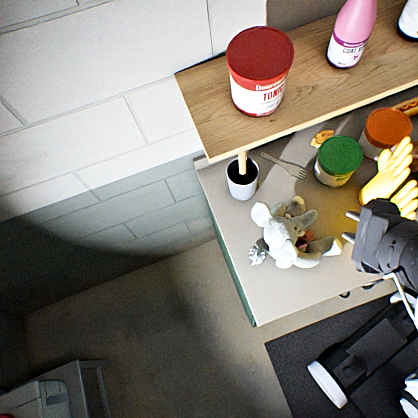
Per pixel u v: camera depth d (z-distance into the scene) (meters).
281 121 0.799
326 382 1.655
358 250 0.611
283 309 1.099
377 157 1.214
